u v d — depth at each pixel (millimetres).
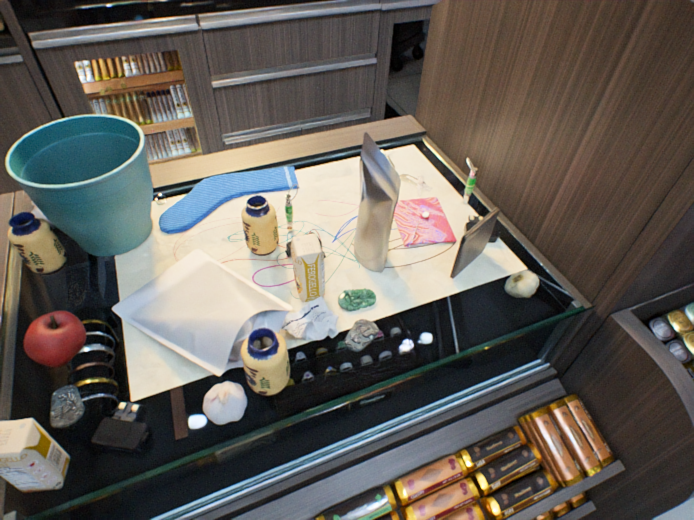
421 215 813
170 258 735
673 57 509
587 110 630
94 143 735
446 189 884
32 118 1610
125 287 691
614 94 586
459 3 815
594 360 743
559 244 746
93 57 1555
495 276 734
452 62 879
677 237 587
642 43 537
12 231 648
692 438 615
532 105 720
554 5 634
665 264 639
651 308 739
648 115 553
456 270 706
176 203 815
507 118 780
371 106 2143
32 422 446
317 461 694
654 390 651
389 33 1924
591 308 706
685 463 636
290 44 1791
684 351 664
